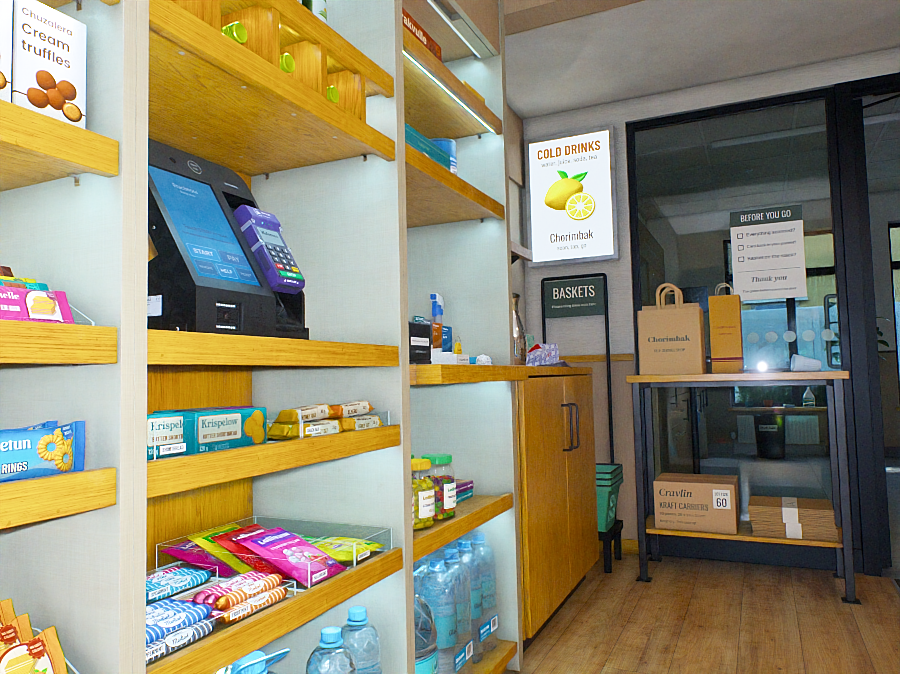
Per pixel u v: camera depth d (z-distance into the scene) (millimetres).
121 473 774
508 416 1995
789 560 2952
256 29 1085
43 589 821
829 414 2830
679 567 2981
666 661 2016
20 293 721
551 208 3425
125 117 802
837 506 2802
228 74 1057
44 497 694
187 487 866
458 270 2088
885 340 6526
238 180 1276
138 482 794
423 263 2142
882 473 2910
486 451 2020
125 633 769
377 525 1396
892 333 6504
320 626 1445
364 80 1322
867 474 2820
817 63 2974
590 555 2701
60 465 739
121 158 797
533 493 2078
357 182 1458
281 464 1037
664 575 2868
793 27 2661
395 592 1371
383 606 1381
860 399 2843
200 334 899
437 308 2050
